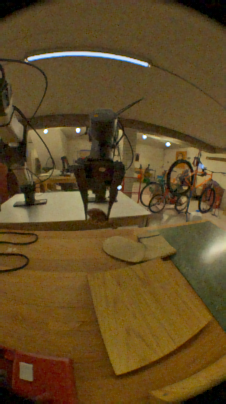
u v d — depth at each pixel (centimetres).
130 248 33.0
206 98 93.5
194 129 229.5
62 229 46.0
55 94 134.7
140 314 14.3
